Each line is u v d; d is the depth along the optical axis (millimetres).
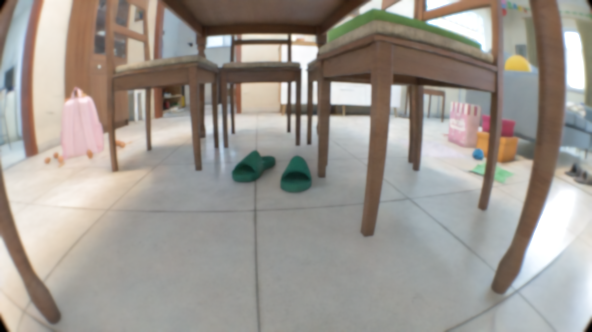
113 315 259
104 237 453
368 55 466
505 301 272
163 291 339
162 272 384
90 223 497
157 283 354
